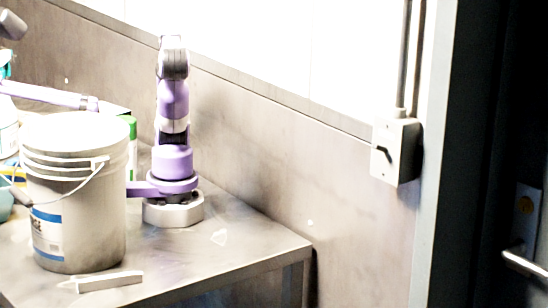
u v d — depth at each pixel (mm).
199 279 1874
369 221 1893
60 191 1805
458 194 1740
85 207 1824
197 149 2395
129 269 1903
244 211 2189
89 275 1874
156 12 2437
